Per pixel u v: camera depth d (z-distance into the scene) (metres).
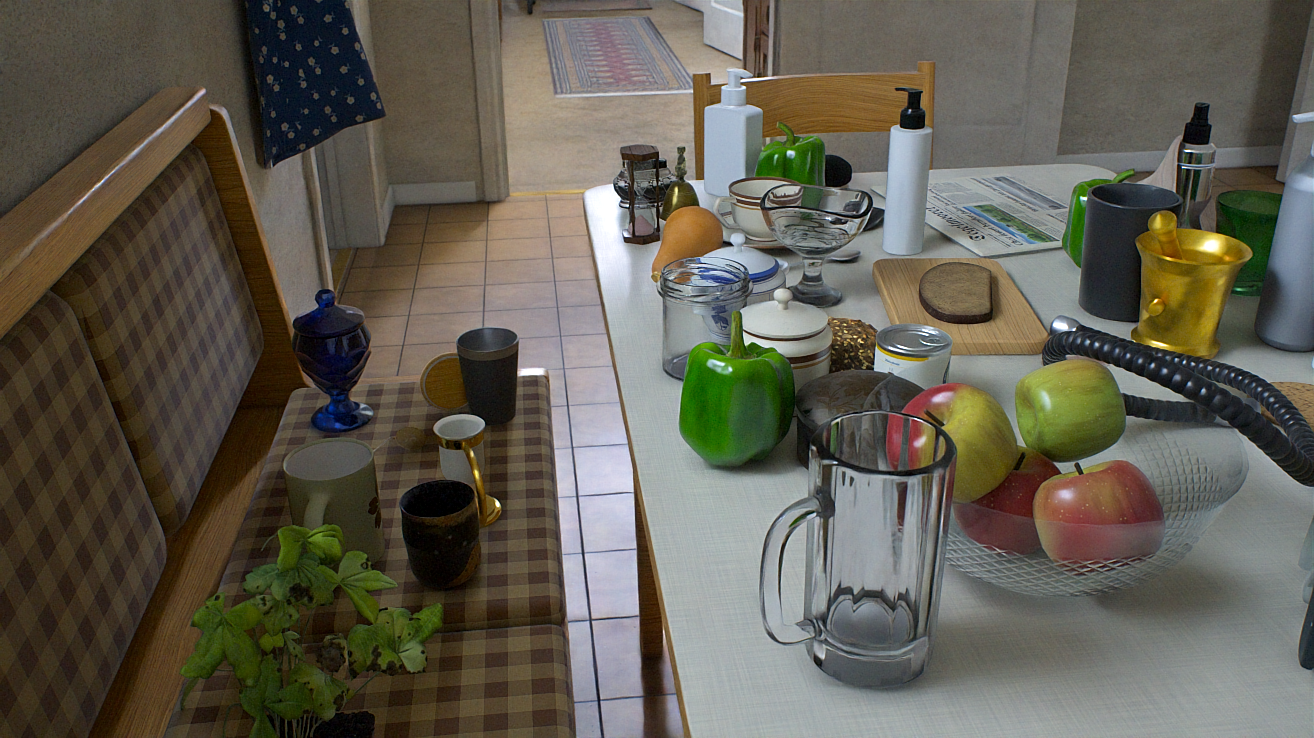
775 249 1.401
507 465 1.529
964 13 3.879
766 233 1.386
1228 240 1.110
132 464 1.165
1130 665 0.715
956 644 0.735
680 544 0.839
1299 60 4.278
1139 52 4.198
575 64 6.345
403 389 1.736
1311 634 0.700
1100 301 1.188
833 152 4.110
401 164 4.069
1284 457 0.780
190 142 1.485
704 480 0.919
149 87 1.532
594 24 7.539
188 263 1.437
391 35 3.887
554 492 1.483
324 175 3.606
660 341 1.162
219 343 1.494
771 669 0.716
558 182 4.340
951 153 4.072
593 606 2.017
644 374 1.094
